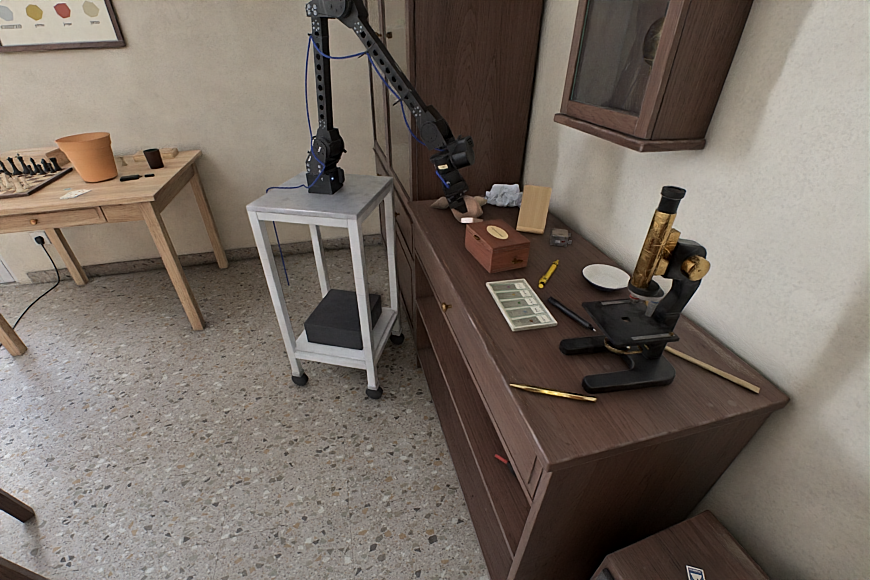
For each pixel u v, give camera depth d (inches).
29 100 73.50
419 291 59.77
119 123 79.66
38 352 71.94
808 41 20.53
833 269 21.03
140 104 78.78
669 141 26.79
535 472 23.82
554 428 21.93
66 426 57.99
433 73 45.62
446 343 51.49
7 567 33.55
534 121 51.00
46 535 44.70
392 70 38.84
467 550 44.34
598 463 22.38
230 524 46.51
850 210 19.88
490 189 56.01
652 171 32.95
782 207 23.24
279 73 82.02
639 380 24.07
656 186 32.76
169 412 60.62
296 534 45.69
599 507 26.43
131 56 74.02
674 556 24.45
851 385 20.82
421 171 52.02
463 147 39.32
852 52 18.73
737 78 24.73
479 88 47.83
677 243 20.71
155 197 61.20
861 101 18.72
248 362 70.28
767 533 26.64
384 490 50.40
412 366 69.65
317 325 59.56
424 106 40.15
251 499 49.18
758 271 25.25
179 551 43.81
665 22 23.43
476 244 37.94
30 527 45.39
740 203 25.82
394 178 67.88
